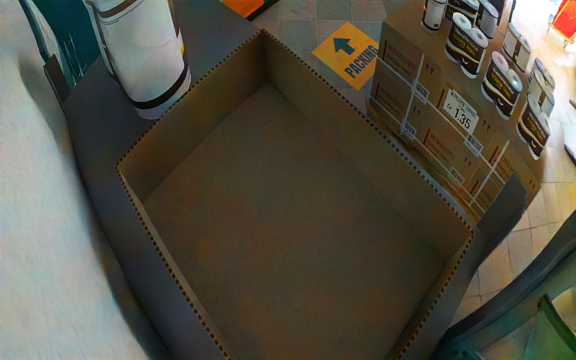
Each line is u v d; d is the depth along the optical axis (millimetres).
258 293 404
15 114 211
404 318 389
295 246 426
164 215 442
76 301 191
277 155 475
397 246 424
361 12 2829
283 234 432
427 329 387
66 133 503
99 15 336
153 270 416
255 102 510
